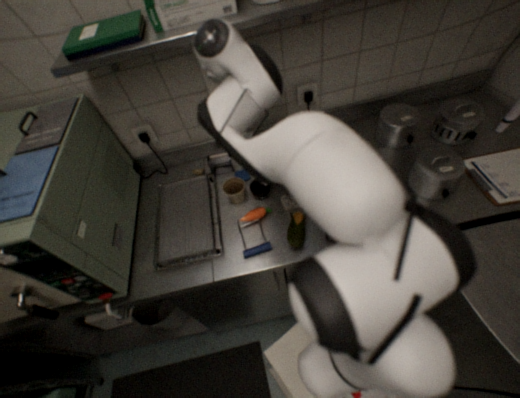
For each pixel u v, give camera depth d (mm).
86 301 929
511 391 817
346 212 271
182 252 997
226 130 474
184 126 1207
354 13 967
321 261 312
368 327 280
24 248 639
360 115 1304
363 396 705
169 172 1315
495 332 743
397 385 308
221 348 1635
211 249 979
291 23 958
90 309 962
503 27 1125
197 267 992
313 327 285
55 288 821
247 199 1140
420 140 1179
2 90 967
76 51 731
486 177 1015
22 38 865
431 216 300
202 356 1621
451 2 1004
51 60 915
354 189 269
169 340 1709
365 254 297
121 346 1607
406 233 283
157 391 1548
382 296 276
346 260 299
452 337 963
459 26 1077
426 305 291
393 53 1111
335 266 298
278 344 889
